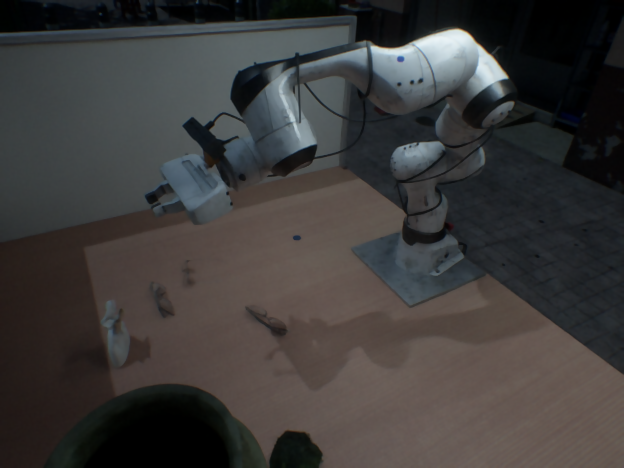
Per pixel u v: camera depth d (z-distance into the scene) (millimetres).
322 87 1643
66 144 1306
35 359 1005
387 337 1092
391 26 5584
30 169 1293
